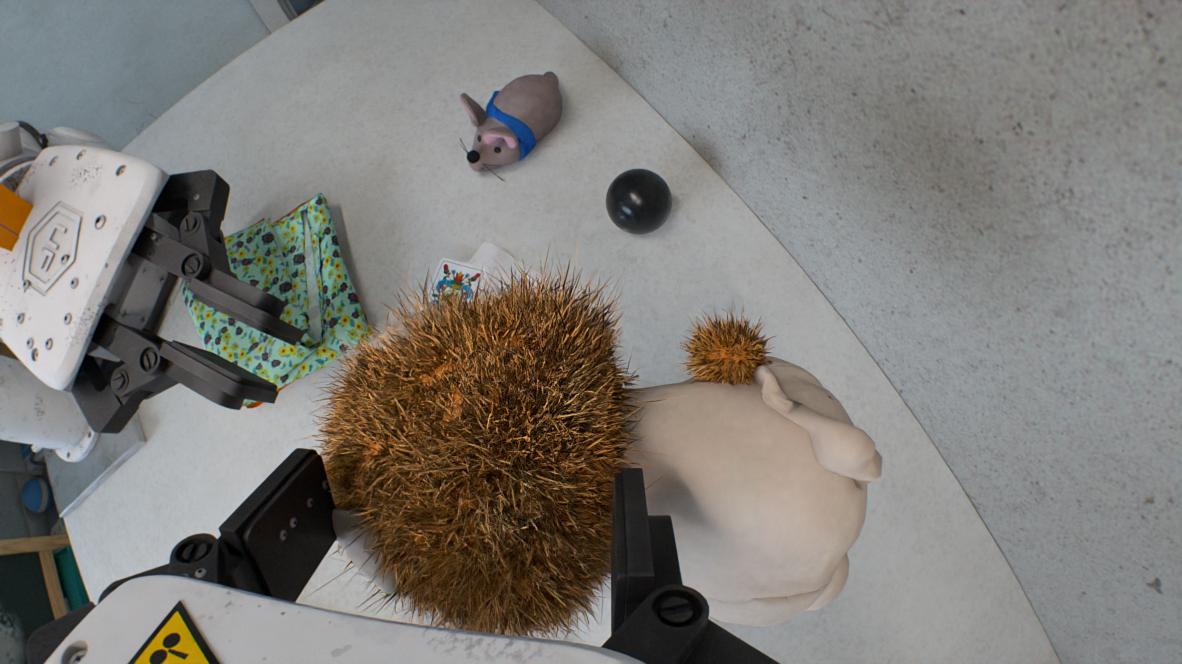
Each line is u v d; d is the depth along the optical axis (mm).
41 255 136
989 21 175
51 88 747
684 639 75
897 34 230
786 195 431
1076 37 139
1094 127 155
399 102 562
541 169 523
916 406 422
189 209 168
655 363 460
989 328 293
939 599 381
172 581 62
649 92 525
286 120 570
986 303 285
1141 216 152
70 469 439
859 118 300
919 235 312
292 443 454
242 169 553
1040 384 268
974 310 299
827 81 304
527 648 59
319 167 543
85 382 149
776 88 354
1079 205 185
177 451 456
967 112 221
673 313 472
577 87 553
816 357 454
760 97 377
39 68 687
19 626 649
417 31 599
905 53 234
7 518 1107
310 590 414
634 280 483
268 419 462
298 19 632
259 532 98
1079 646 306
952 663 361
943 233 290
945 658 363
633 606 89
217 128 579
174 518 436
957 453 394
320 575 418
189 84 1037
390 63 584
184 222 163
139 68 896
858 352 453
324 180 537
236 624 57
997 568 382
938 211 284
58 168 145
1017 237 235
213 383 147
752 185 470
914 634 374
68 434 416
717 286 477
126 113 960
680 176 513
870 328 429
